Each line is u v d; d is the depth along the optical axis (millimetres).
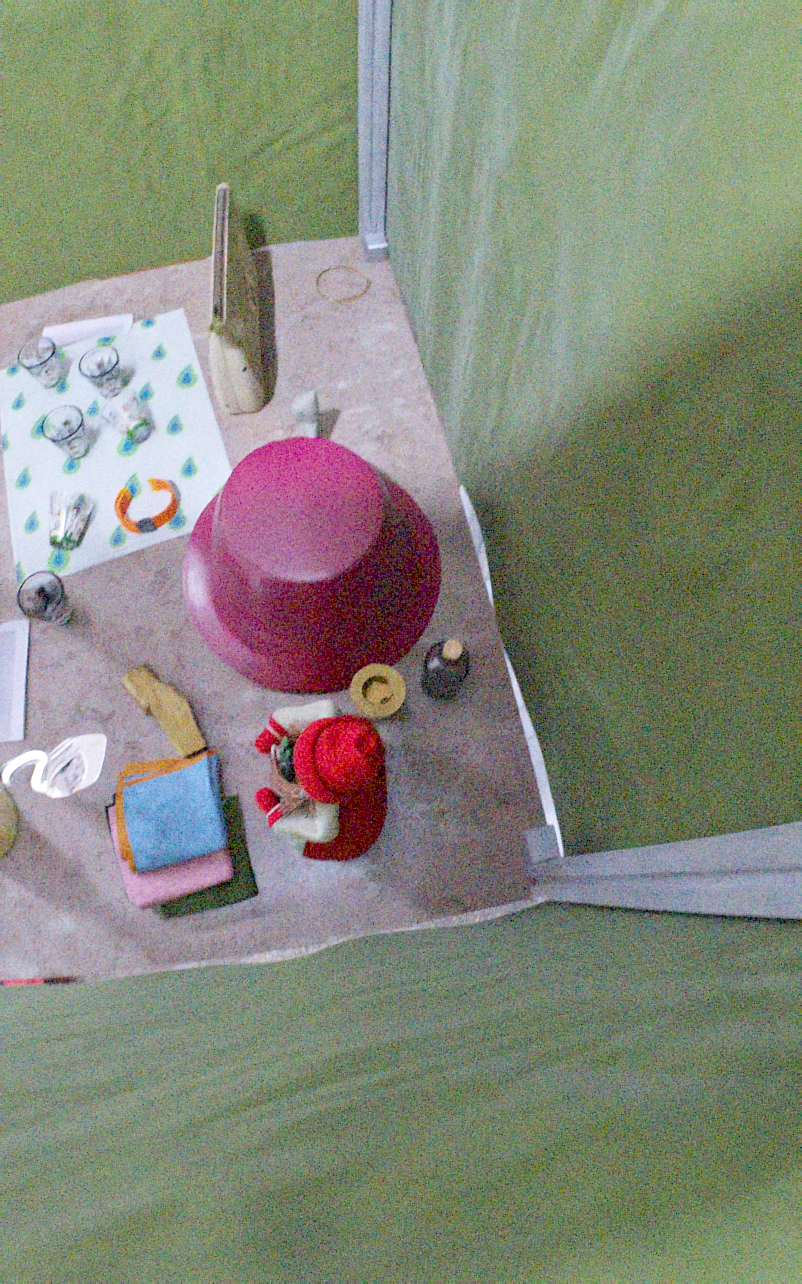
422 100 537
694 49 187
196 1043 249
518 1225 74
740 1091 102
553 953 315
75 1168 116
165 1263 70
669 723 351
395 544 582
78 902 555
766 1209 62
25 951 536
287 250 840
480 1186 88
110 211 727
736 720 284
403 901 566
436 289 632
